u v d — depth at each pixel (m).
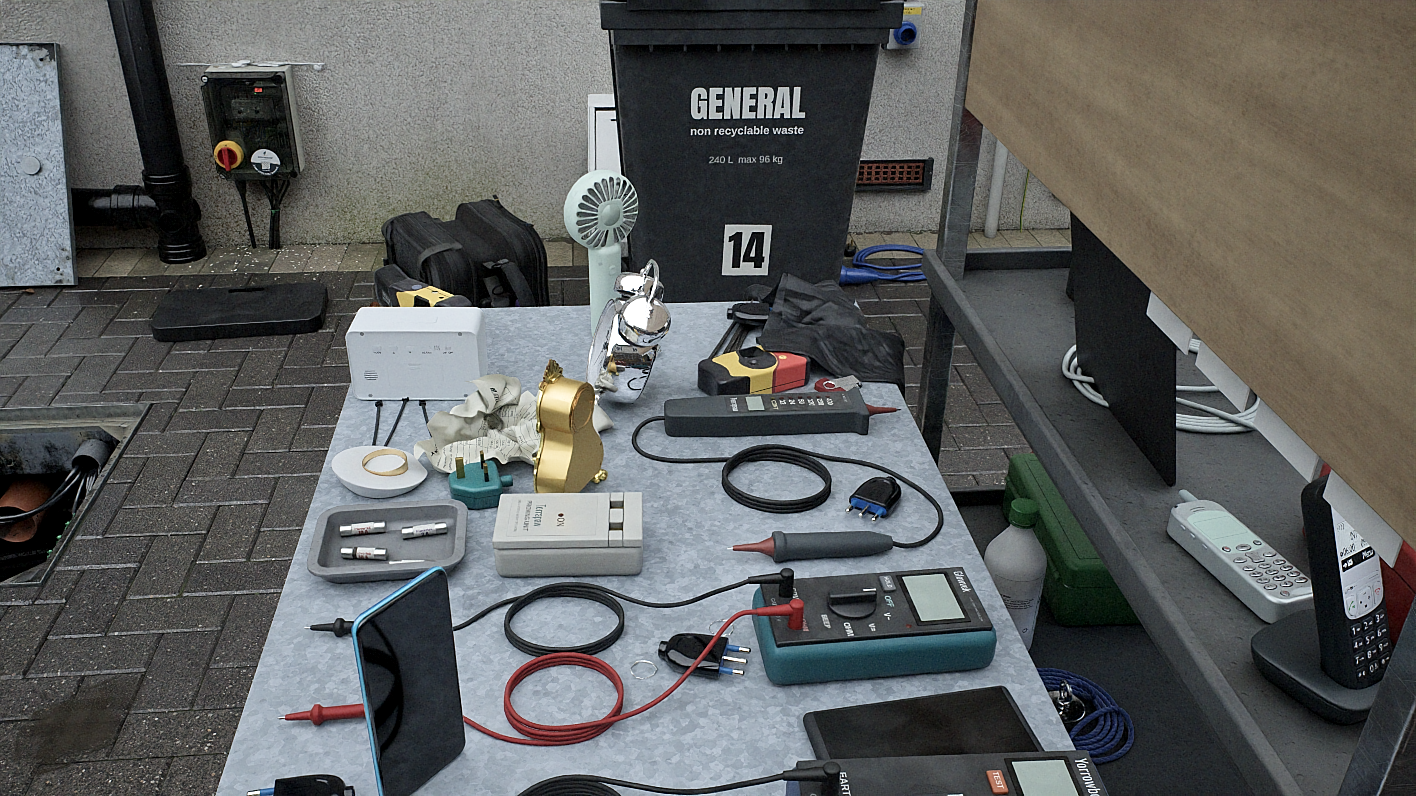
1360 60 0.651
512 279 2.861
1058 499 1.494
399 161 3.613
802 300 1.430
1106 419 1.152
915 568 1.040
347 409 1.259
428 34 3.442
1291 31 0.713
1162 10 0.870
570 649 0.926
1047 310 1.365
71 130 3.469
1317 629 0.847
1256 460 1.092
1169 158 0.867
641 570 1.031
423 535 1.058
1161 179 0.880
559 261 3.629
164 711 1.976
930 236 3.865
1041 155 1.109
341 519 1.065
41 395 2.866
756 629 0.940
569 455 1.074
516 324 1.443
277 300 3.253
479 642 0.947
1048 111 1.089
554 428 1.070
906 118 3.710
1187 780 1.216
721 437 1.224
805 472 1.170
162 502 2.490
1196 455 1.098
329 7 3.377
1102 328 1.134
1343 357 0.674
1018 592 1.317
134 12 3.219
